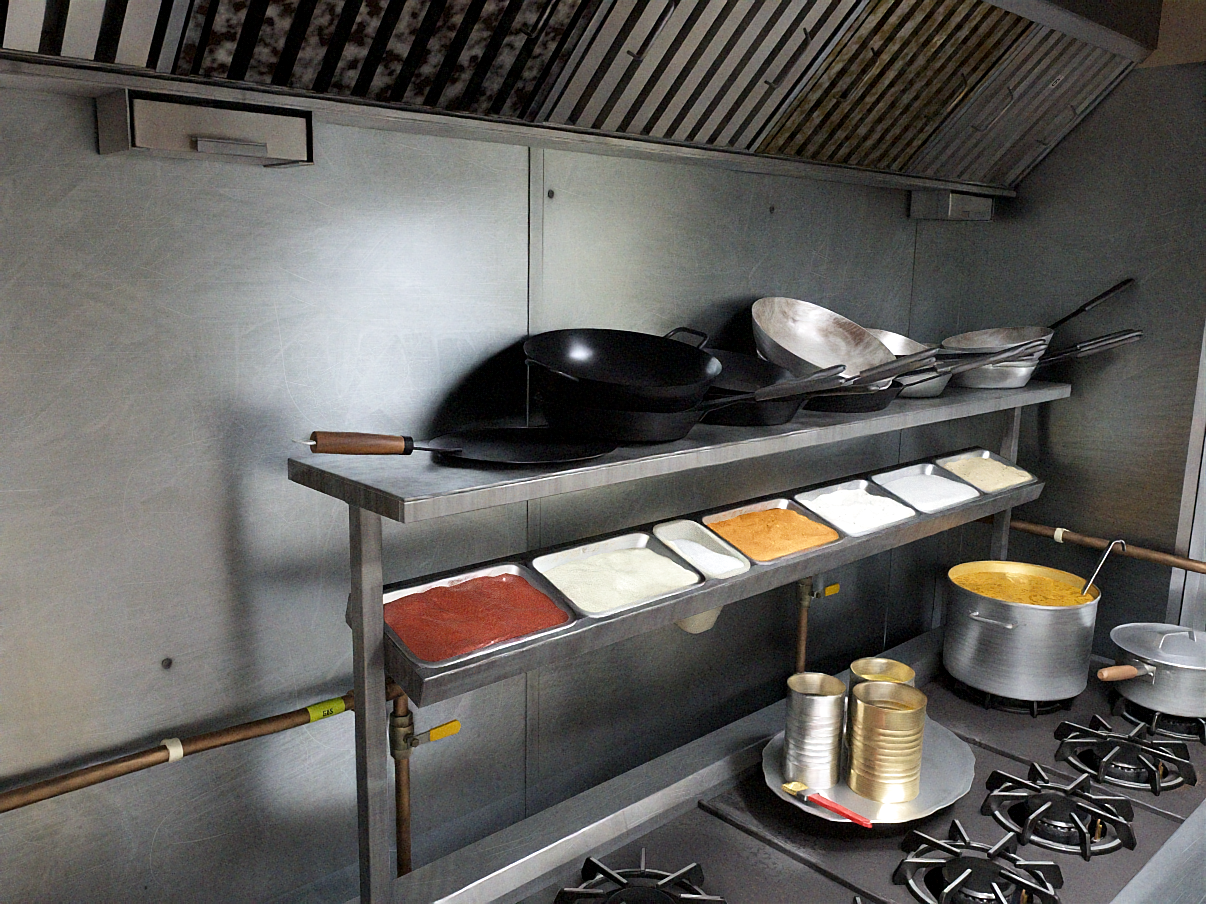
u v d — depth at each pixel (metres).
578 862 1.529
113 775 1.211
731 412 1.602
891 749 1.634
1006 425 2.404
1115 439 2.337
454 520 1.550
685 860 1.561
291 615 1.382
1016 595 2.149
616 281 1.707
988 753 1.923
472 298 1.509
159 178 1.178
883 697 1.742
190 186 1.203
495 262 1.528
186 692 1.295
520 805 1.741
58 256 1.117
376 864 1.292
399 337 1.433
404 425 1.462
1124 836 1.616
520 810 1.743
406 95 1.267
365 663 1.234
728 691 2.109
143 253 1.178
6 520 1.121
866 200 2.182
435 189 1.436
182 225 1.204
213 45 1.077
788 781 1.714
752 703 2.176
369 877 1.290
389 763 1.535
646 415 1.390
